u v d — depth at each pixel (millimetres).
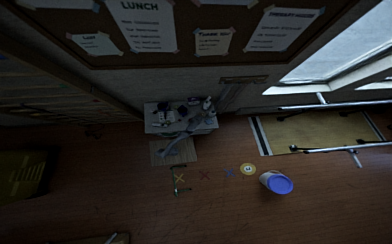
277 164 1947
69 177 1719
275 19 549
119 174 1768
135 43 609
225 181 1815
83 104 1303
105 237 1478
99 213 1592
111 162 1820
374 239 1660
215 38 620
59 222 1536
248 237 1590
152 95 1233
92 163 1800
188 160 1243
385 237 1676
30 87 788
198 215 1645
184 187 1756
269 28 591
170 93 1223
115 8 454
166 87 1095
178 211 1648
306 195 1809
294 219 1691
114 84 974
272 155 1995
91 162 1804
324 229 1669
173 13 489
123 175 1766
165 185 1751
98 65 739
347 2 505
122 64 748
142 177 1771
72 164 1780
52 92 1012
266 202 1746
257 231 1618
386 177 1971
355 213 1760
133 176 1769
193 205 1683
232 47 690
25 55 552
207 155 1936
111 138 1946
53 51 624
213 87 1175
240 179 1836
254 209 1707
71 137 1917
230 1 464
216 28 568
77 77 805
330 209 1760
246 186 1807
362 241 1644
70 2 425
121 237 1454
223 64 822
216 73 946
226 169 1876
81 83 829
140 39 590
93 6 441
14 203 1579
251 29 589
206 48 680
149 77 921
